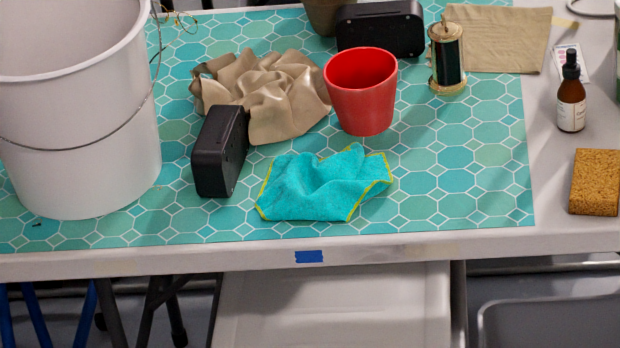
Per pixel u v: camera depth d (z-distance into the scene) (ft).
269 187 6.255
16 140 6.016
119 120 6.052
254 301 7.457
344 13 6.937
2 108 5.895
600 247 5.952
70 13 6.490
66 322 9.363
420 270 7.502
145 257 6.109
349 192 6.123
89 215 6.293
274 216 6.127
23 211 6.410
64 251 6.162
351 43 6.988
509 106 6.625
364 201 6.197
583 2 7.262
